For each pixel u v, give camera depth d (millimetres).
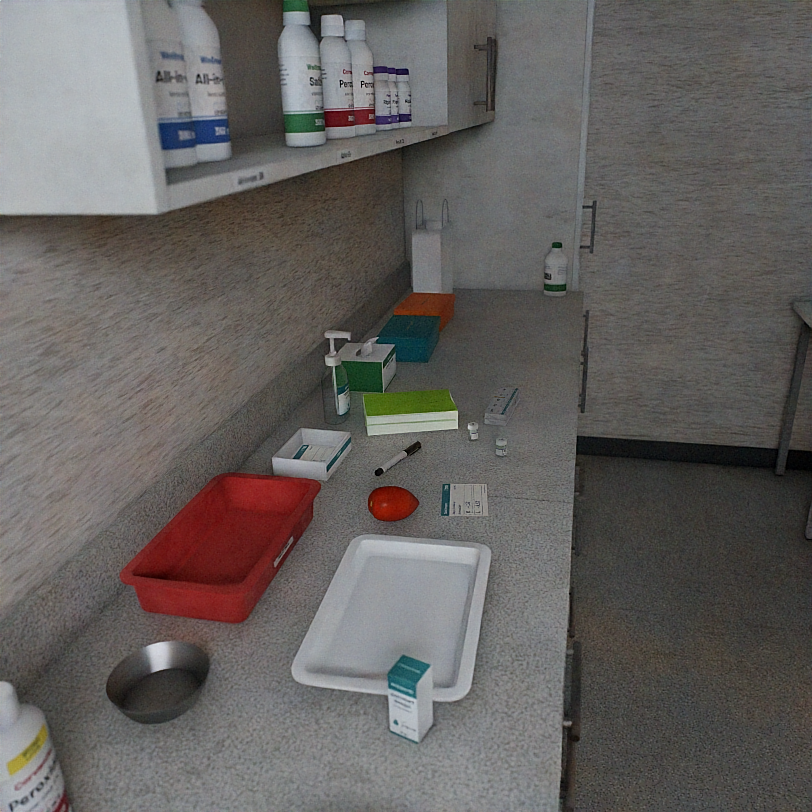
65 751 754
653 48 2682
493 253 2471
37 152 526
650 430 3241
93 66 493
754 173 2764
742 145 2737
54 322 863
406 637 892
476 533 1108
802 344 2883
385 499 1115
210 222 1208
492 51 1891
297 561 1055
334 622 918
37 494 853
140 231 1019
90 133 511
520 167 2347
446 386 1677
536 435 1420
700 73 2679
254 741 759
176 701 809
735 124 2716
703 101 2711
